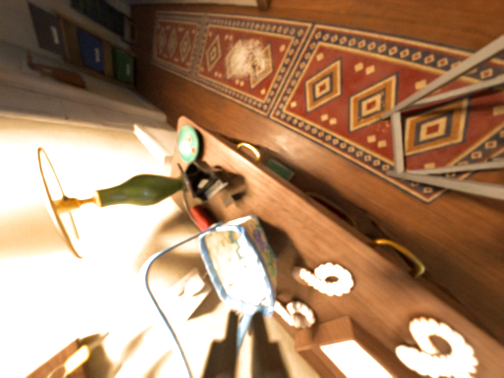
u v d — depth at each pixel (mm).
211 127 1363
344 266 217
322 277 224
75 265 272
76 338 196
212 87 1233
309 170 915
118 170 566
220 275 271
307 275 226
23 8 1246
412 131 592
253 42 920
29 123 531
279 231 278
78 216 350
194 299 307
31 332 186
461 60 467
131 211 442
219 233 306
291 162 975
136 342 230
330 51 695
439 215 601
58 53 1440
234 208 340
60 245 163
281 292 313
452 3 447
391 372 175
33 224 141
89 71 1697
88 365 189
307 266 258
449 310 152
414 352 164
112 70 2033
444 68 496
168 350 240
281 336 344
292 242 266
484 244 534
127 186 282
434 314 161
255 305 214
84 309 231
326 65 721
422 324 163
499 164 409
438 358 147
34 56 1349
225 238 316
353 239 201
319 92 773
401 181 654
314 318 275
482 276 554
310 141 870
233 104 1147
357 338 199
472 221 543
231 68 1072
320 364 274
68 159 484
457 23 452
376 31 579
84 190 418
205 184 269
